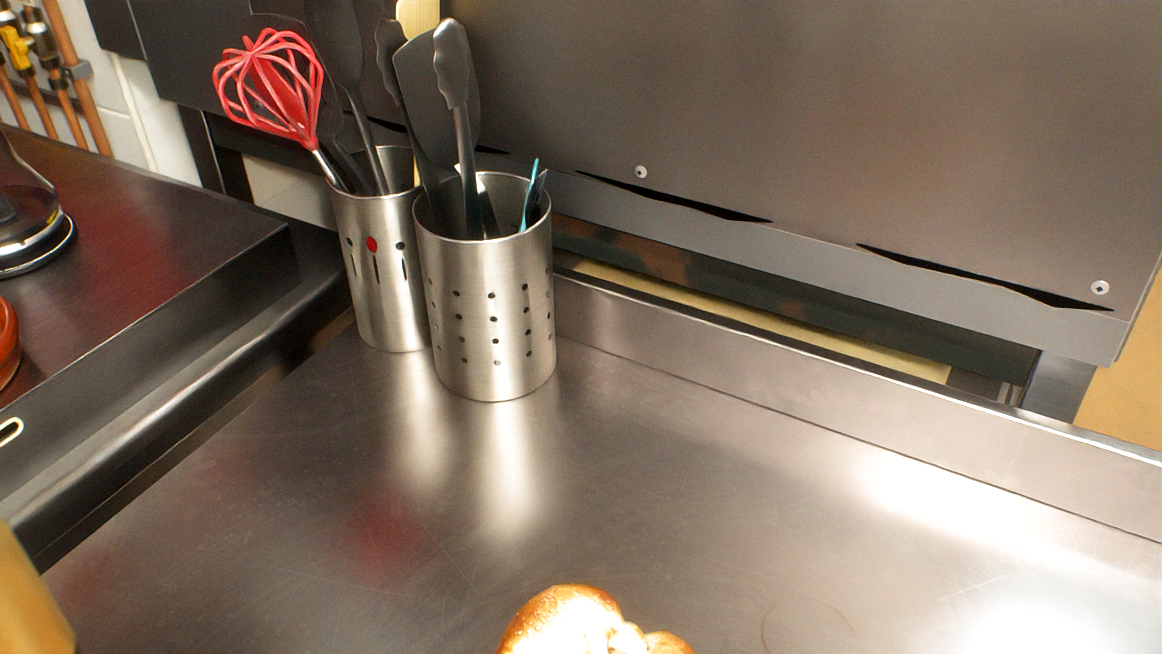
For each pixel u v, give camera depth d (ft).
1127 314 2.034
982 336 2.314
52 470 2.368
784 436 2.495
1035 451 2.227
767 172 2.287
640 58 2.288
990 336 2.303
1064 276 2.057
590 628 1.853
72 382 2.364
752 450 2.455
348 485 2.378
